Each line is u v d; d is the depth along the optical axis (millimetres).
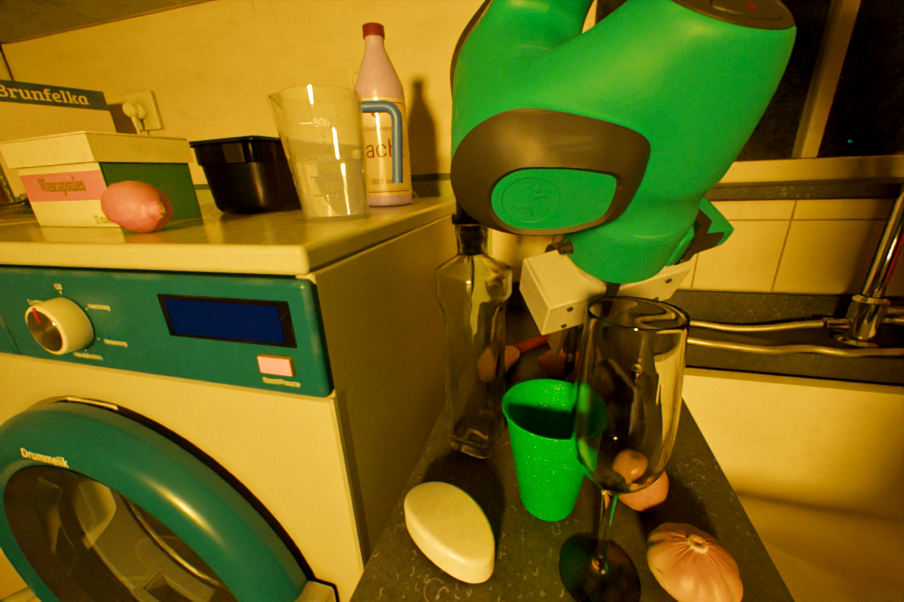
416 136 753
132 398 361
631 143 187
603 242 265
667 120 183
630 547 294
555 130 184
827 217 612
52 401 418
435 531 279
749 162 749
